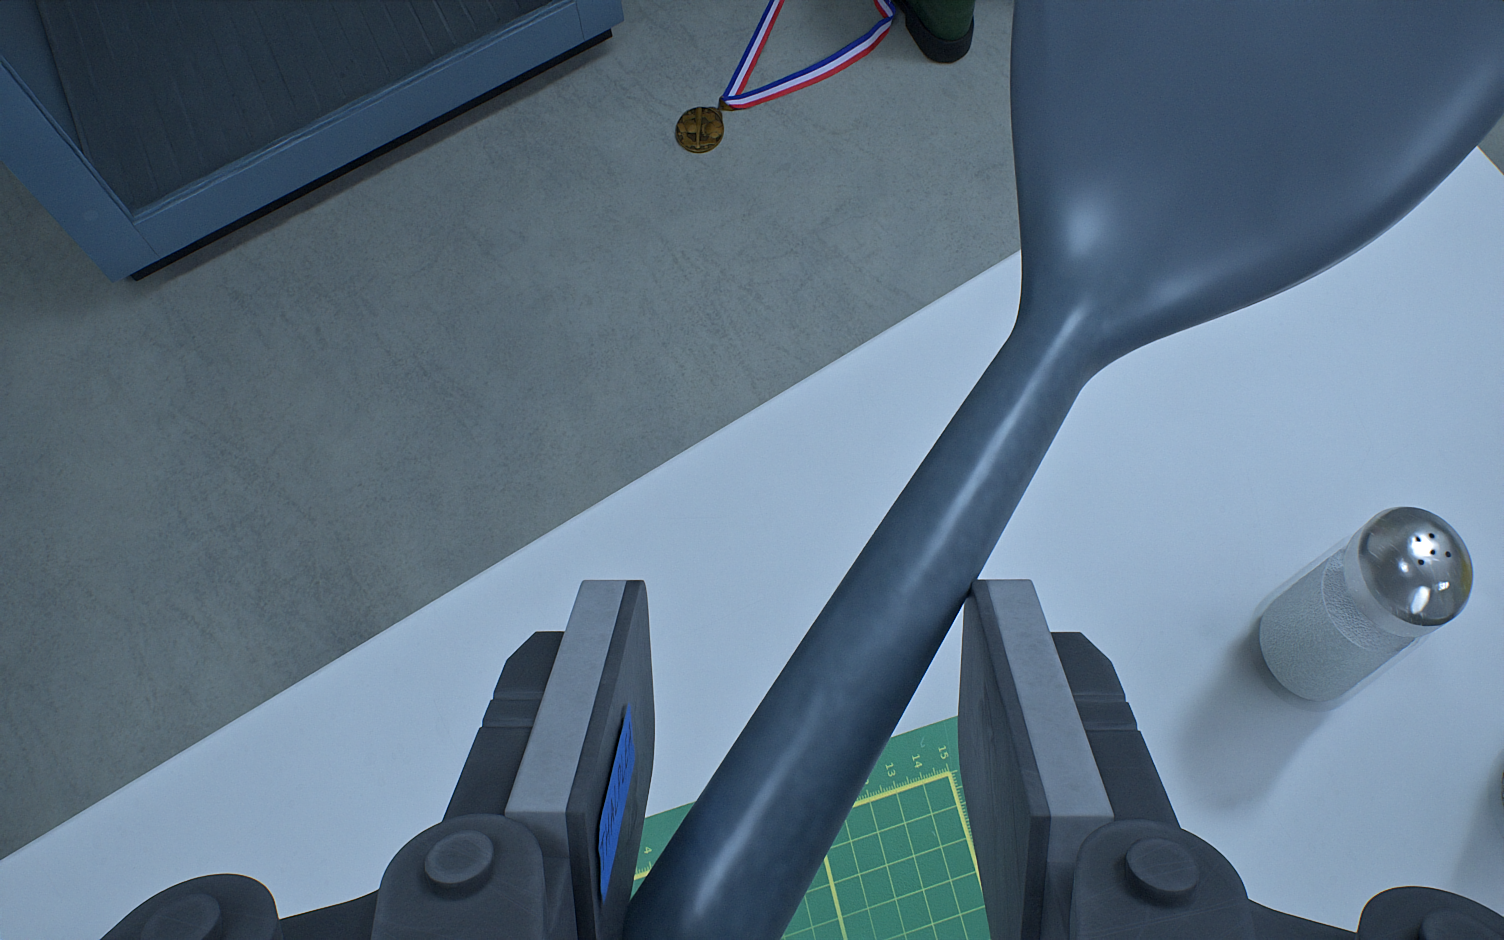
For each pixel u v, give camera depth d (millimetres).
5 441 1289
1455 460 424
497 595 417
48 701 1173
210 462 1271
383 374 1306
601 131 1427
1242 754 386
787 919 107
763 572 417
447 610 415
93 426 1293
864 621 110
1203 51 122
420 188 1403
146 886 382
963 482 117
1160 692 395
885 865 374
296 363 1315
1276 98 120
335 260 1367
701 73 1457
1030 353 125
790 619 410
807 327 1311
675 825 381
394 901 79
